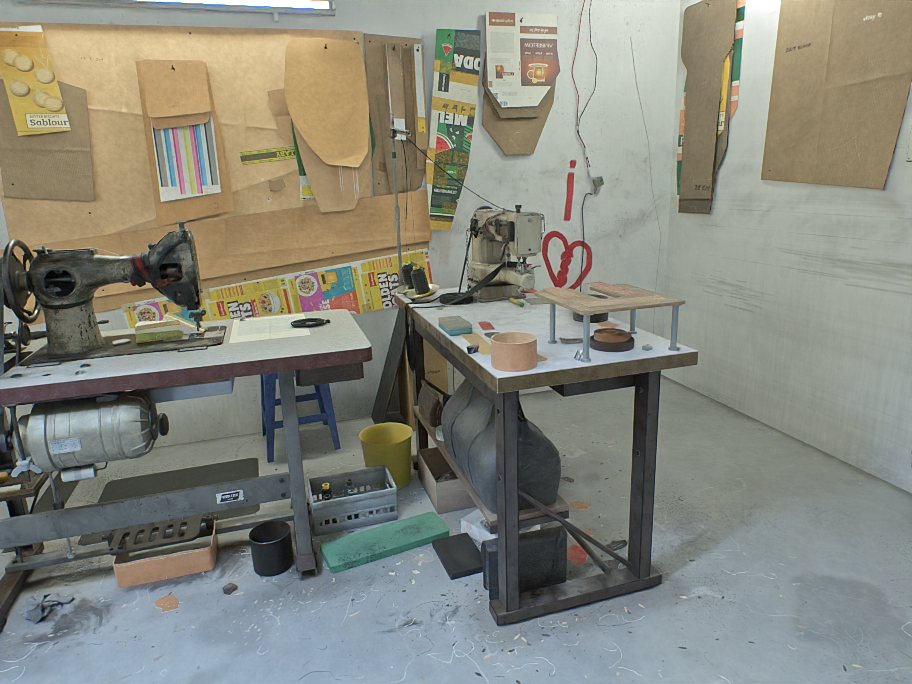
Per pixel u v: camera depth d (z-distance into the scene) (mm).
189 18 2587
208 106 2642
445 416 2044
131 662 1611
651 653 1582
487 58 2971
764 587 1815
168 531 2084
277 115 2761
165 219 2706
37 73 2455
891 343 2318
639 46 3224
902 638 1603
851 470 2492
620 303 1531
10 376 1548
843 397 2543
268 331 1940
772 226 2805
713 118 3048
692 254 3356
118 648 1661
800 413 2764
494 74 2996
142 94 2581
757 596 1778
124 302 2756
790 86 2621
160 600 1846
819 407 2662
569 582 1797
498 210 2277
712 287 3231
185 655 1629
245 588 1891
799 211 2654
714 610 1728
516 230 2001
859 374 2461
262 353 1691
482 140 3086
